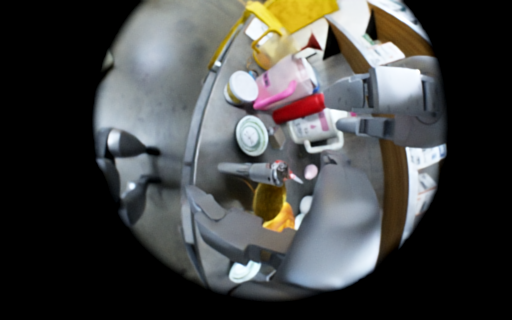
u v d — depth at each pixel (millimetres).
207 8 1165
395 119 65
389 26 217
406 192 98
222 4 1498
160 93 663
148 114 558
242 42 346
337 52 625
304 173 442
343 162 78
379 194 282
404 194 104
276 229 201
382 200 258
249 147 256
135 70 435
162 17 554
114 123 276
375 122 93
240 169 142
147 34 459
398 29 168
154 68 604
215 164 191
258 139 285
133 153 183
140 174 399
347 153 467
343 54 565
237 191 208
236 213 50
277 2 753
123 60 297
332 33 498
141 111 505
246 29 384
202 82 1033
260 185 182
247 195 223
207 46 1145
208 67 1078
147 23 408
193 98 937
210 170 179
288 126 433
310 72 385
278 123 378
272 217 176
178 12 732
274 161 328
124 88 357
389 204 178
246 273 105
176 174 652
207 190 161
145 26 401
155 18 475
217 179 184
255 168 125
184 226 391
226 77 261
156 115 619
